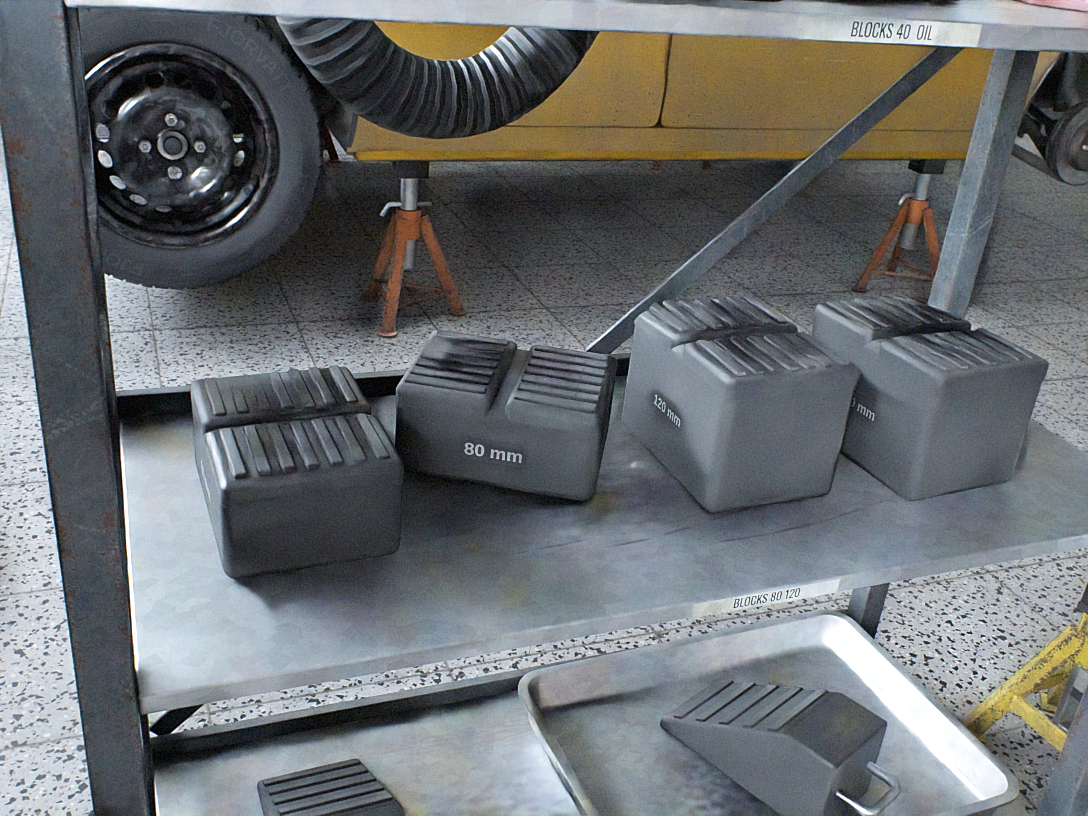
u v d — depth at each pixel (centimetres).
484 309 255.0
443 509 80.4
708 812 105.3
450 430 81.3
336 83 103.6
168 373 209.2
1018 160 474.6
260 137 211.4
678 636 149.5
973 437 86.6
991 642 154.7
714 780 109.1
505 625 68.6
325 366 218.5
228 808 100.9
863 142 261.1
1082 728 102.1
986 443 87.7
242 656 63.7
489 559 75.0
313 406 76.6
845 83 248.4
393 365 221.9
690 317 87.5
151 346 219.7
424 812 102.5
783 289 287.7
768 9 55.7
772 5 58.0
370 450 71.7
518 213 330.1
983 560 82.1
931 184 416.6
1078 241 359.5
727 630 124.8
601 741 112.7
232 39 196.9
